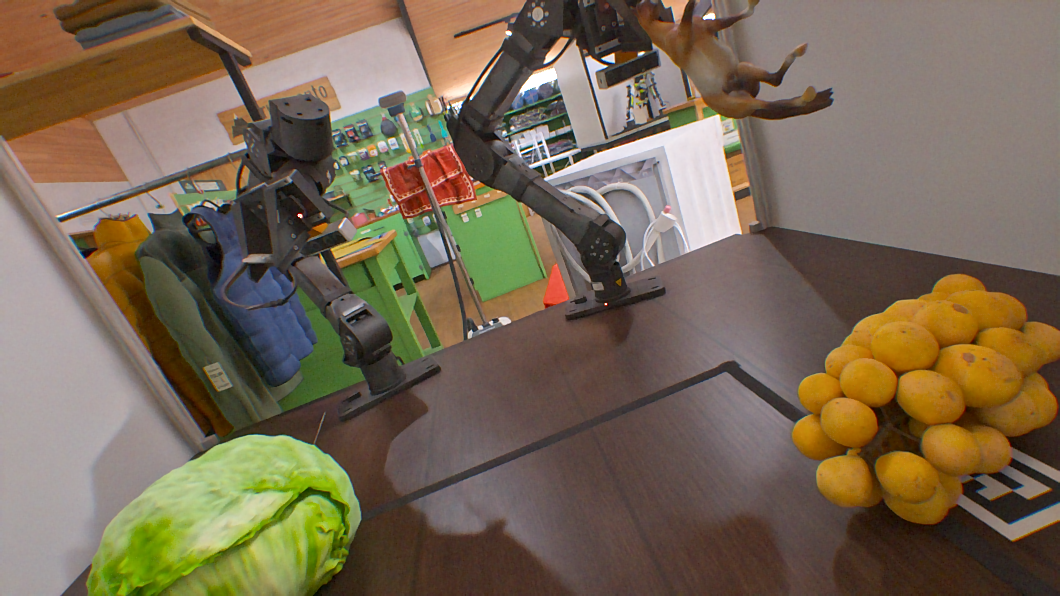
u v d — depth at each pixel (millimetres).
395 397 783
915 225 619
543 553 380
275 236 528
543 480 462
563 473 462
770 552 316
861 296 574
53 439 632
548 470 474
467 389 715
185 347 1314
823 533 315
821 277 656
